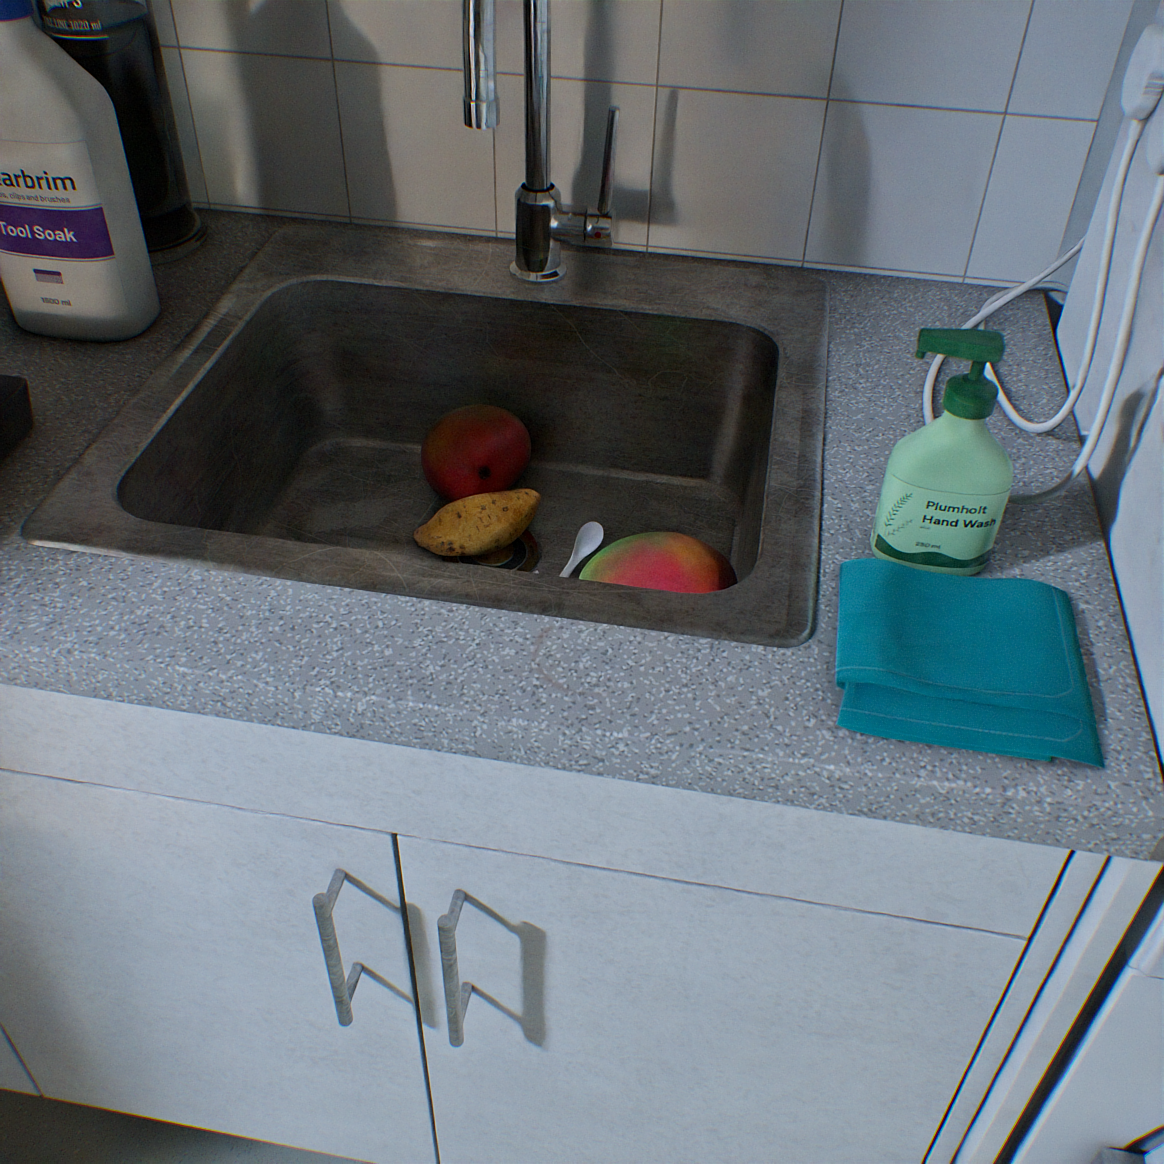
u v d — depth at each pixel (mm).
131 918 995
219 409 994
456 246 1141
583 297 1069
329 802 838
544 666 717
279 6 1061
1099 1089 871
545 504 1120
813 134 1048
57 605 751
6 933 1053
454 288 1079
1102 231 940
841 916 815
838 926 823
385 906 912
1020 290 1044
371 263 1112
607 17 1017
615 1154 1116
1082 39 962
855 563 777
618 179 1107
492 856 844
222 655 719
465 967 948
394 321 1107
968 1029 875
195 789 857
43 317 986
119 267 959
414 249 1136
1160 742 679
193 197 1200
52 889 988
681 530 1094
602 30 1025
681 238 1133
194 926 985
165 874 940
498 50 1051
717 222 1116
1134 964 776
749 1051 952
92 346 993
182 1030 1114
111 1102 1255
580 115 1075
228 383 1006
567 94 1065
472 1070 1059
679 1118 1046
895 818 680
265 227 1173
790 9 987
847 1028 904
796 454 887
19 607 749
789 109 1038
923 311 1065
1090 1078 864
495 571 780
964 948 813
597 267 1114
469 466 1049
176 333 1012
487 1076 1061
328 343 1131
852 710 684
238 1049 1118
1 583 766
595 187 1116
